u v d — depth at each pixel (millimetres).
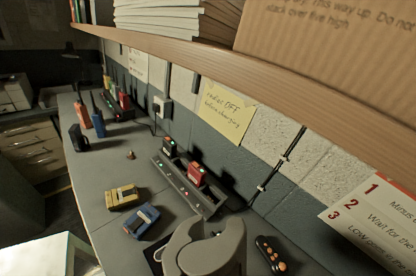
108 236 317
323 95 61
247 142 426
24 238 700
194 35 143
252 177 457
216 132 498
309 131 299
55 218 890
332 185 296
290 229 420
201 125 538
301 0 71
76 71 1239
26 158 844
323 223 337
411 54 51
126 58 819
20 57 845
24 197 709
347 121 58
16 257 228
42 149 888
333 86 80
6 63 790
